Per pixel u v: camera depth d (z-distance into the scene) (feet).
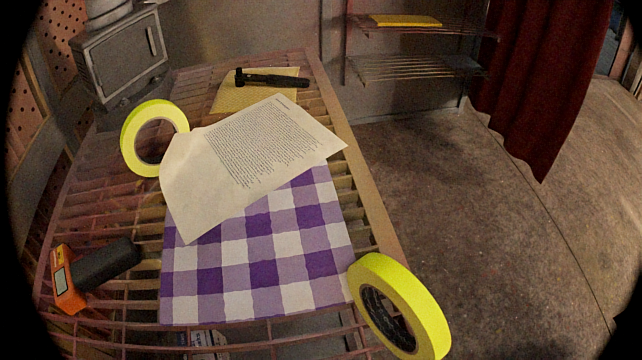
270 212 1.285
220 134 1.667
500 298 3.557
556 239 4.165
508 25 4.479
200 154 1.547
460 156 5.700
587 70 2.961
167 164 1.389
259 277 1.068
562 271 3.691
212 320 0.927
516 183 5.167
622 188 4.920
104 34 1.339
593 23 2.598
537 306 3.349
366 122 6.335
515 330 3.152
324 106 1.867
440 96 6.403
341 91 5.740
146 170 1.333
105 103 1.562
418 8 4.838
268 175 1.440
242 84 2.028
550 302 3.345
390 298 0.692
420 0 4.730
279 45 4.793
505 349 2.978
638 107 8.741
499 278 3.795
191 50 4.389
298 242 1.188
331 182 1.414
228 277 1.057
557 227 4.356
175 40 4.174
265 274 1.077
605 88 9.409
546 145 4.221
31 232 1.386
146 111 1.195
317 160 1.518
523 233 4.334
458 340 3.197
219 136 1.655
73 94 2.161
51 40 1.695
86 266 0.880
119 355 2.050
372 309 0.895
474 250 4.186
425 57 5.612
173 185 1.376
